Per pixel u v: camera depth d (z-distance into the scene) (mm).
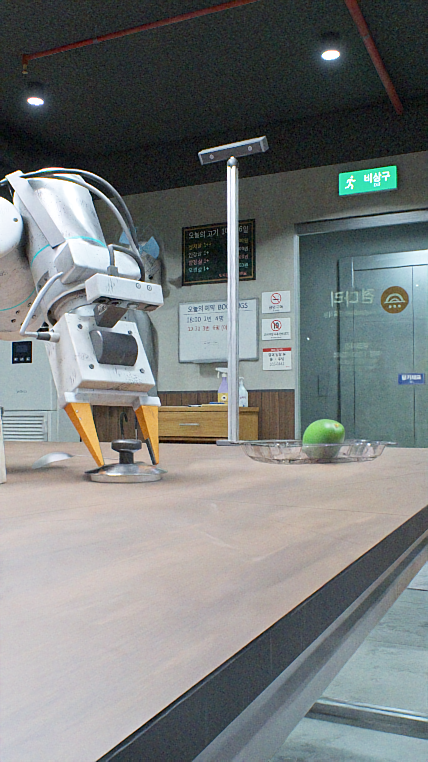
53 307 847
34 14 3485
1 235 846
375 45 3642
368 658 2414
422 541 636
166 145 5115
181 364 4991
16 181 876
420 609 3020
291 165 4713
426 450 1386
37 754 147
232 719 206
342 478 780
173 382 5012
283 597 272
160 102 4469
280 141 4753
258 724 260
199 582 297
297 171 4694
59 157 5199
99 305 813
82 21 3548
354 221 4543
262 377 4736
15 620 242
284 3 3395
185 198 5033
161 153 5130
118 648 213
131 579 302
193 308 4958
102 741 152
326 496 609
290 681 302
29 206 860
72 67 4017
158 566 328
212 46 3790
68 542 390
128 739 156
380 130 4476
